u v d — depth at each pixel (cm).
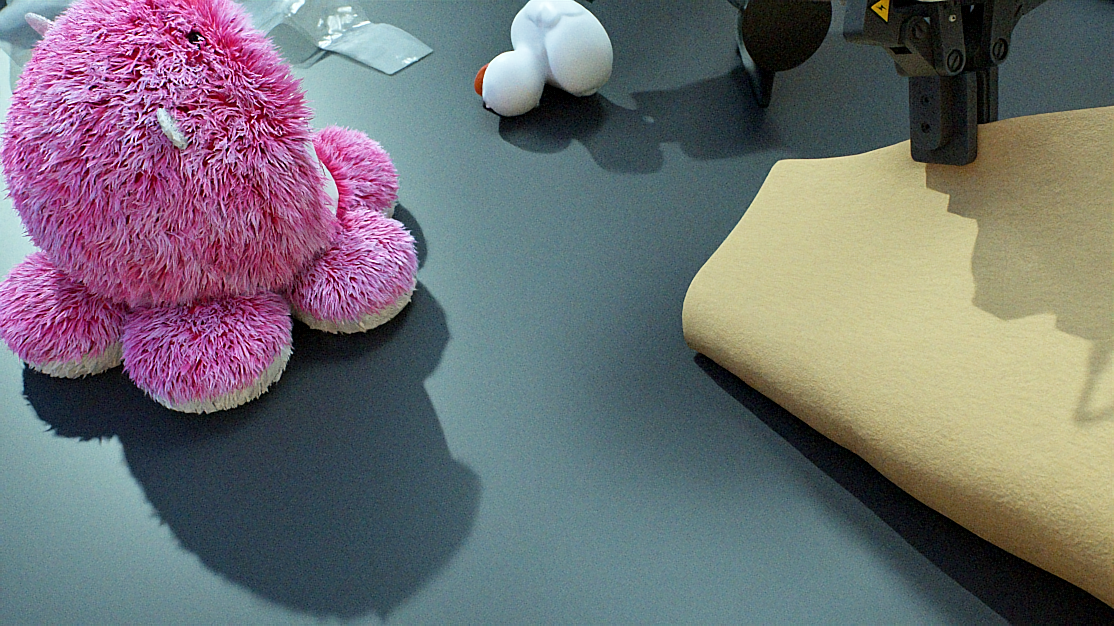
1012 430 29.8
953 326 33.3
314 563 32.7
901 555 32.8
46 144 33.2
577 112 56.1
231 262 36.1
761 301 37.9
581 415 37.8
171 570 32.5
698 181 50.4
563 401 38.4
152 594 31.8
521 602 31.5
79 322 37.8
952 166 37.1
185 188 33.2
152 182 33.5
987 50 34.9
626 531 33.6
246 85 35.0
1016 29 64.3
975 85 34.6
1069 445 28.5
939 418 31.4
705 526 33.7
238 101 33.8
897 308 35.2
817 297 37.2
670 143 53.4
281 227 36.9
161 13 34.8
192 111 32.7
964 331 32.9
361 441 36.8
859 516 34.0
